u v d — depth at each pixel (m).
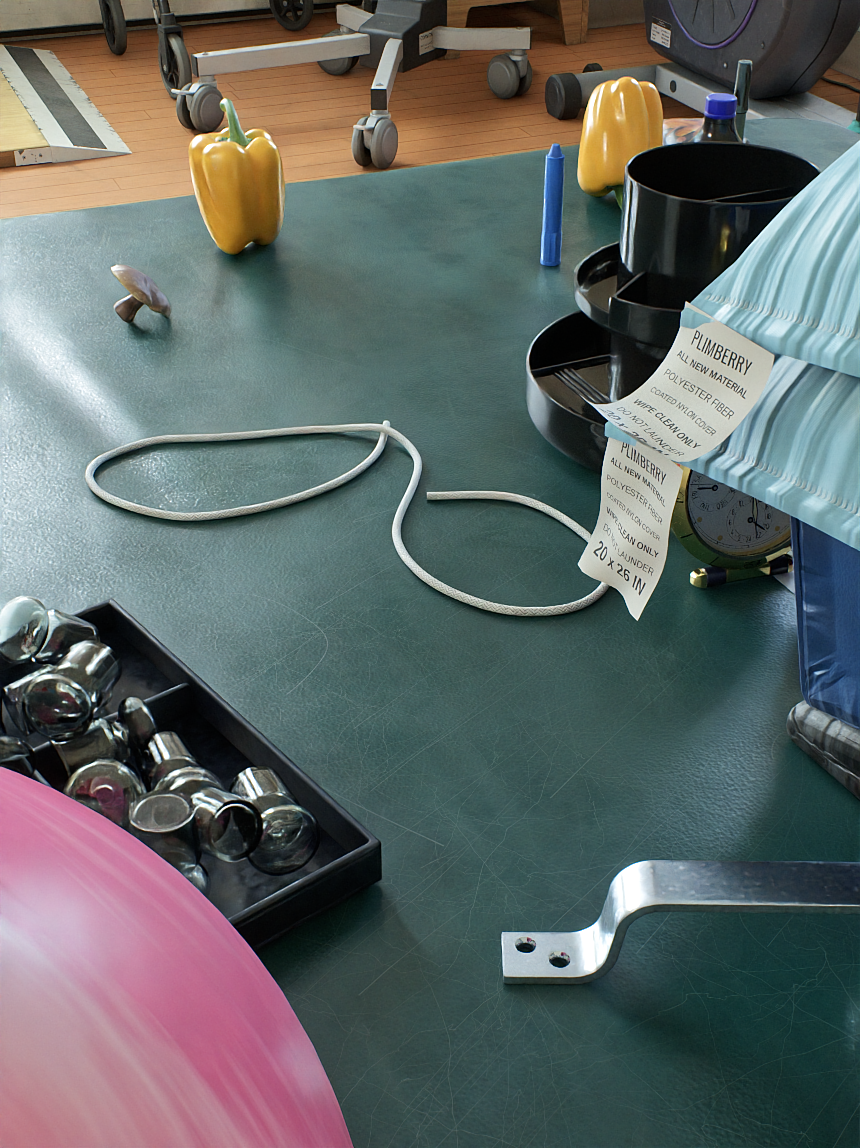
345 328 1.202
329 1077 0.589
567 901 0.669
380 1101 0.580
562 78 3.366
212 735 0.757
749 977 0.631
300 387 1.113
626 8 4.141
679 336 0.667
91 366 1.143
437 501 0.968
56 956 0.293
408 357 1.156
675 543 0.922
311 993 0.625
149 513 0.951
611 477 0.730
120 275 1.181
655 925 0.656
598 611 0.861
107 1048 0.285
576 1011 0.616
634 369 0.995
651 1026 0.610
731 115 1.155
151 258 1.324
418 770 0.744
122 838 0.358
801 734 0.745
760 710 0.784
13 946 0.289
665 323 0.929
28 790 0.351
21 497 0.974
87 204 2.943
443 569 0.899
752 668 0.815
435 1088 0.585
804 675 0.745
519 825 0.711
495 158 1.563
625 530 0.727
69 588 0.882
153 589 0.882
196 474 0.999
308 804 0.704
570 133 3.323
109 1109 0.276
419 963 0.638
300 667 0.816
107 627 0.830
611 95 1.385
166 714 0.766
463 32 3.449
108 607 0.824
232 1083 0.306
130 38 4.044
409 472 1.001
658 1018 0.613
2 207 2.928
